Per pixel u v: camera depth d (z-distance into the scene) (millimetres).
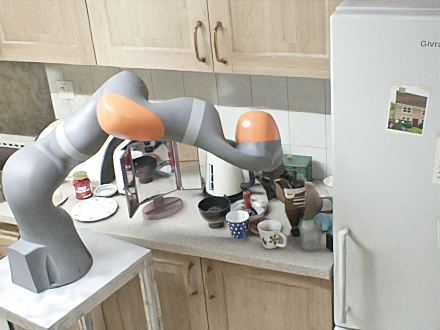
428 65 1738
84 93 3053
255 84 2685
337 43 1808
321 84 2572
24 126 3290
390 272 2069
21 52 2671
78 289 2156
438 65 1728
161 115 1846
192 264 2456
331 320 2323
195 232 2469
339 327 2260
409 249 2006
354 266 2112
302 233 2402
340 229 2071
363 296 2150
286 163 2649
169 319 2649
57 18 2528
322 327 2353
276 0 2154
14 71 3155
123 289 2677
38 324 2018
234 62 2313
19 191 2019
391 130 1858
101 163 2813
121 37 2453
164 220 2565
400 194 1936
